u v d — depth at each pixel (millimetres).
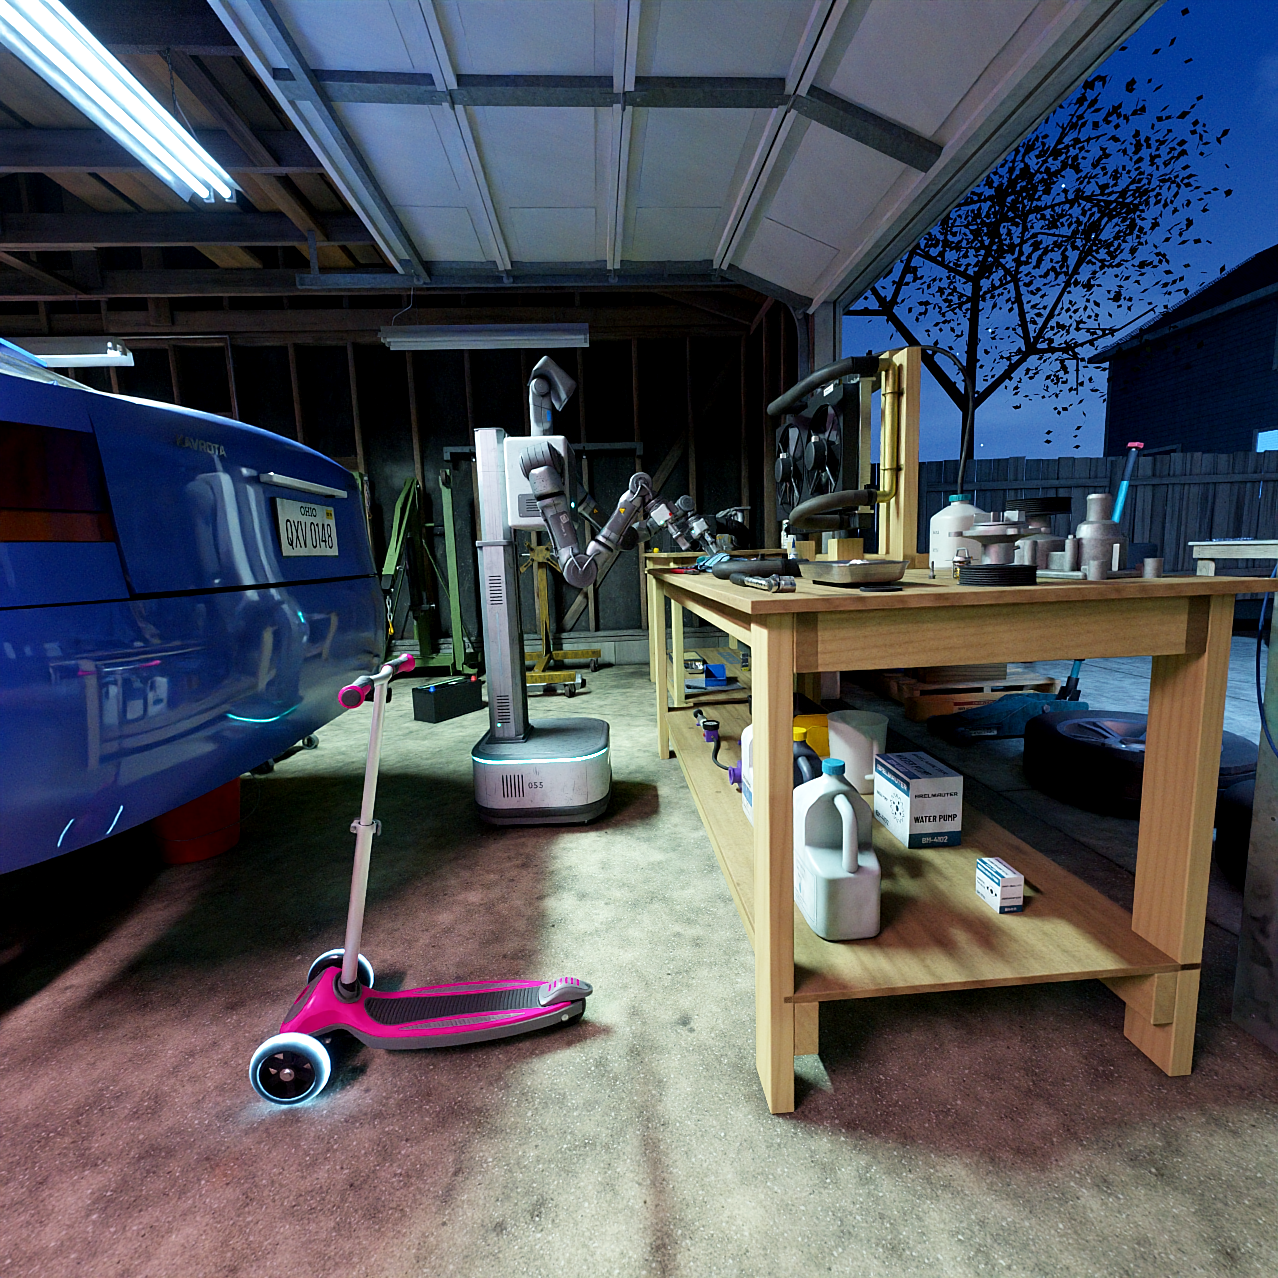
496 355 4496
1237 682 3524
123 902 1617
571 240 2811
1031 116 2138
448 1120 955
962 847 1343
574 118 2025
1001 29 1539
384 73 1816
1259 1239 755
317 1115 972
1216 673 897
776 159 2260
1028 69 1581
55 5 1449
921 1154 875
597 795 1937
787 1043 930
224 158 2510
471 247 2848
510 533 1970
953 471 7209
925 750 2568
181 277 3650
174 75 2215
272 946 1407
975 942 1025
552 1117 953
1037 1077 993
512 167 2268
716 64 1821
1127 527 7448
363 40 1698
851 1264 744
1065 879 1203
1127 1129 900
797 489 2065
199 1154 914
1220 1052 1028
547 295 4465
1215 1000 1142
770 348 4155
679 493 4713
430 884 1651
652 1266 750
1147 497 7399
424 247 2842
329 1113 974
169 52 1934
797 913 1124
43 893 1677
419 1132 936
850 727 1618
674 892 1569
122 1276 760
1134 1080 981
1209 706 903
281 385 4427
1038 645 873
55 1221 827
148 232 3067
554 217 2614
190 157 1946
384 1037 1053
